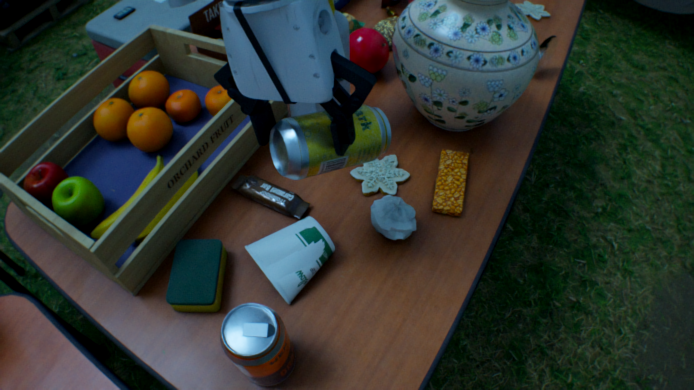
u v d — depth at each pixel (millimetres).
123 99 771
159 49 790
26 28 2583
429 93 614
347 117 396
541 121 734
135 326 535
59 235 550
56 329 531
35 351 510
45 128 638
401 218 569
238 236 615
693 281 1276
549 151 1668
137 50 754
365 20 949
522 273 1352
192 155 570
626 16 2350
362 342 516
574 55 2074
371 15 962
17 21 2371
